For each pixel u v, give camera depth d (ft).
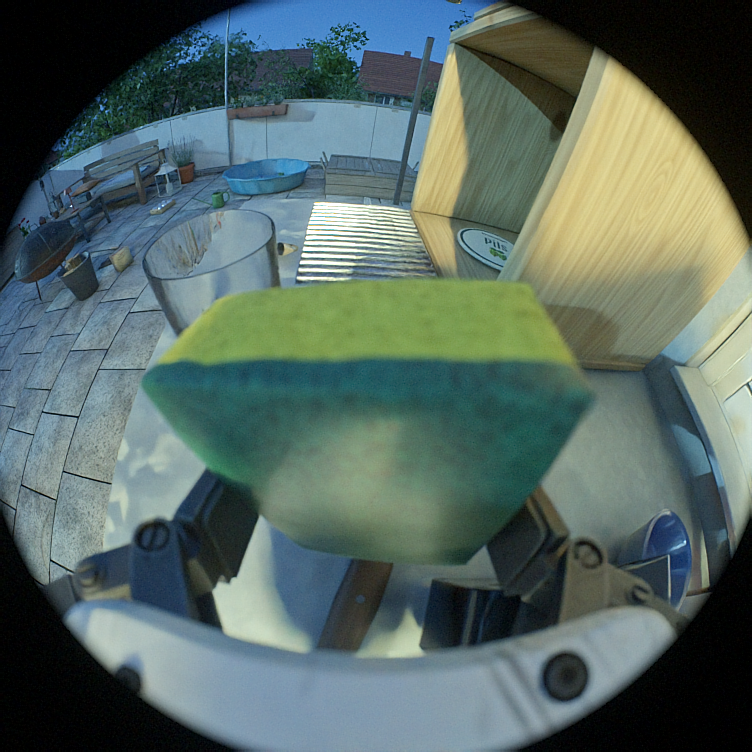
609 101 0.171
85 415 2.883
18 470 1.909
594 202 0.324
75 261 3.631
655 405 0.784
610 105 0.176
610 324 0.595
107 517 0.359
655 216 0.314
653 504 0.536
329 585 0.397
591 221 0.356
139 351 3.729
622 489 0.562
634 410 0.744
